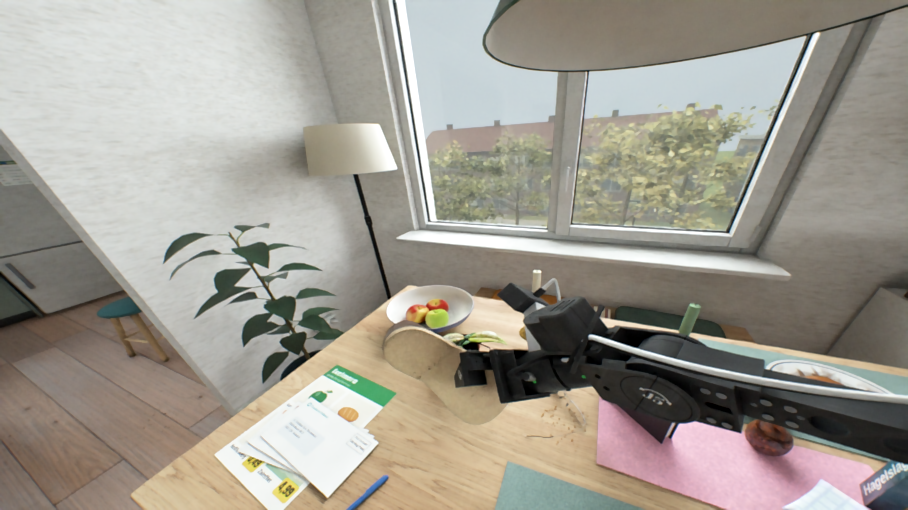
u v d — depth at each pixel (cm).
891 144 81.8
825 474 47.0
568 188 124.4
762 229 106.8
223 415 134.2
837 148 86.3
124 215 87.3
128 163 86.6
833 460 48.9
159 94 90.4
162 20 88.8
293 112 129.3
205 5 97.3
